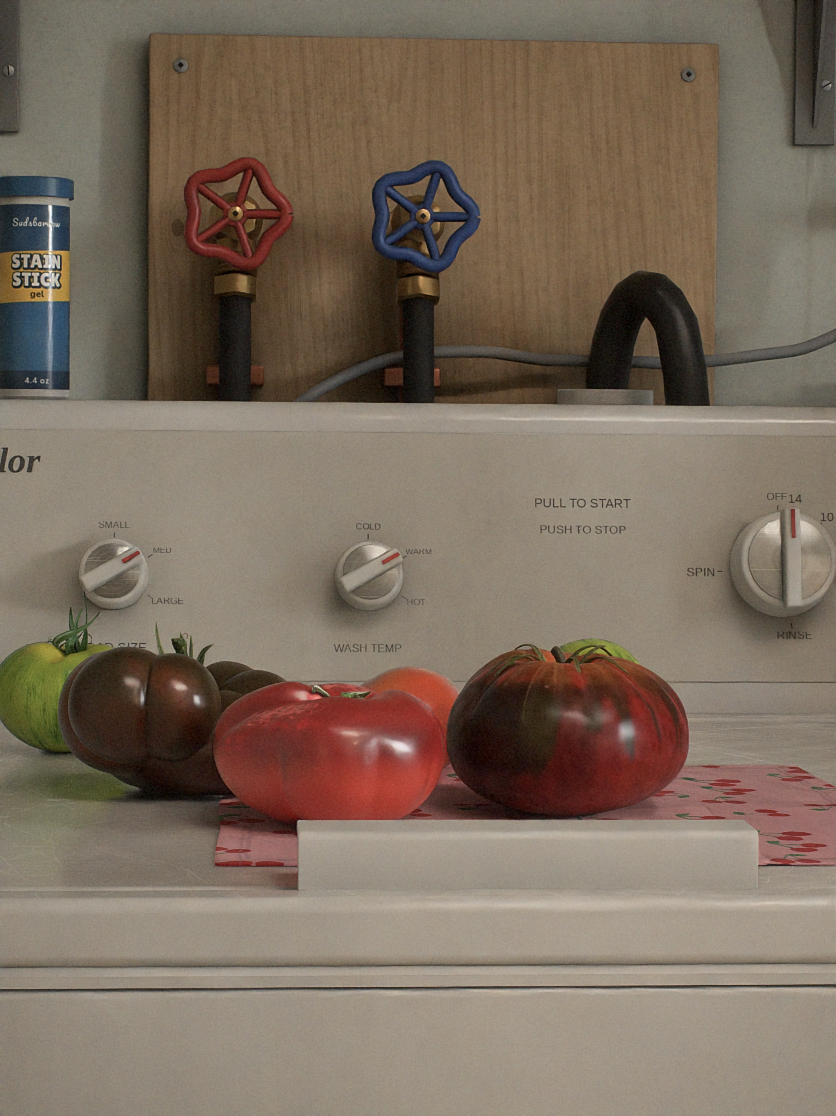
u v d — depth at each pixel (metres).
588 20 1.641
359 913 0.868
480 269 1.625
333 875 0.884
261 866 0.934
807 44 1.647
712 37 1.647
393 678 1.136
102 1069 0.865
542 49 1.621
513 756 1.014
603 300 1.632
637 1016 0.876
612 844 0.890
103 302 1.631
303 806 0.985
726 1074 0.879
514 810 1.066
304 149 1.614
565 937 0.873
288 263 1.617
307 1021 0.869
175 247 1.612
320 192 1.616
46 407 1.427
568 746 1.009
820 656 1.433
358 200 1.618
